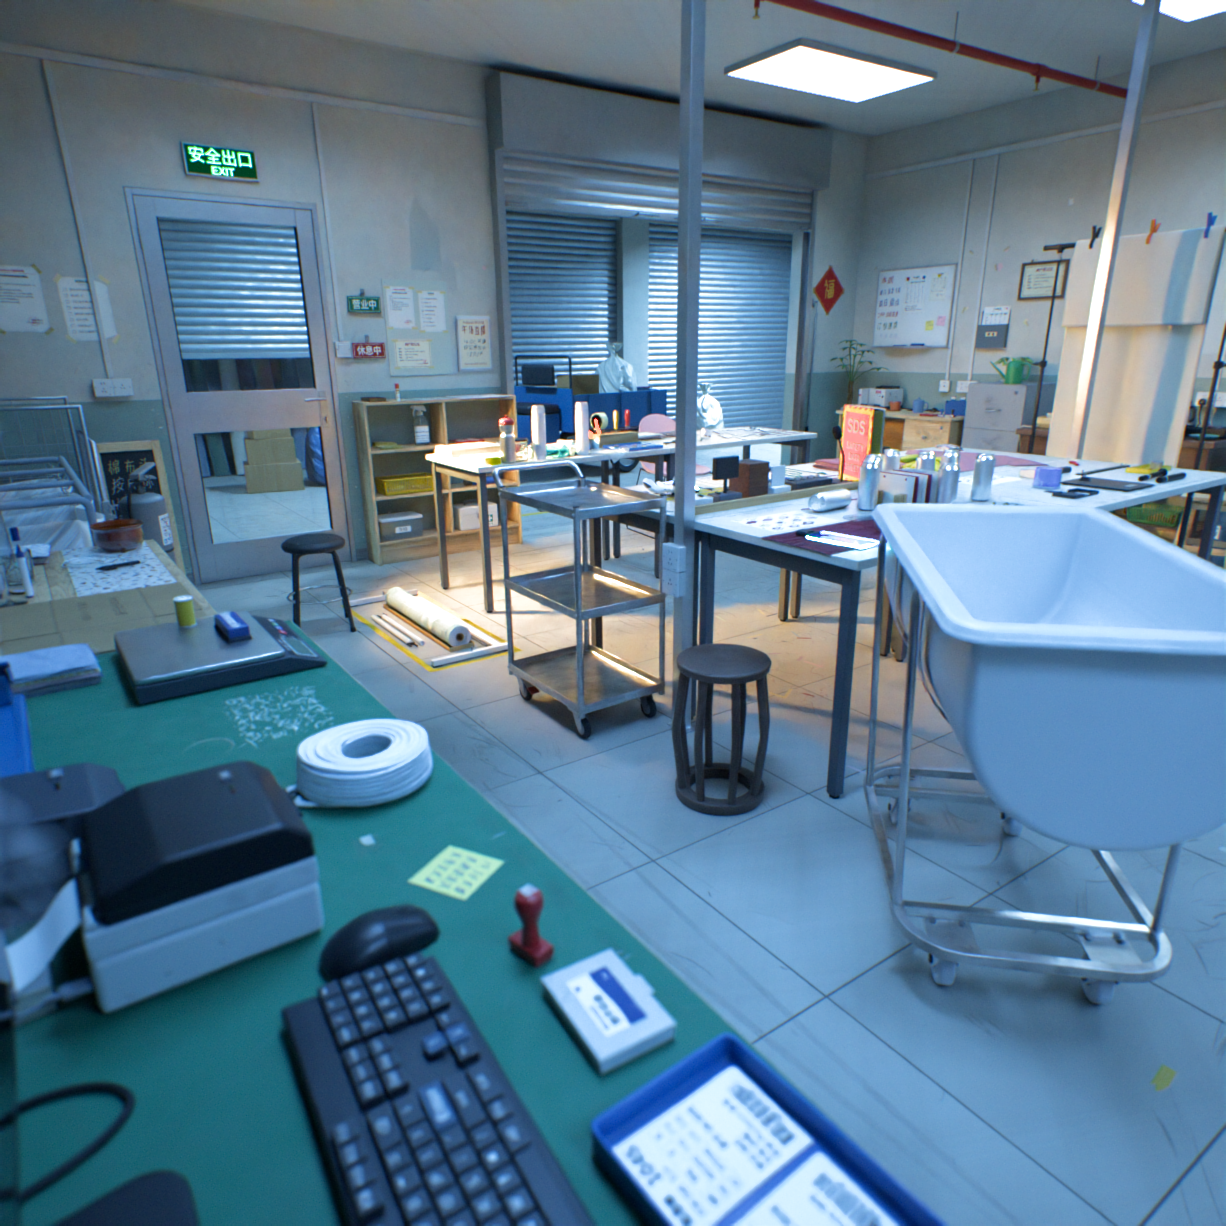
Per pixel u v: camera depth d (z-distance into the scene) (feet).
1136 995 5.948
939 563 7.451
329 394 16.744
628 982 2.460
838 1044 5.537
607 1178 1.950
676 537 9.304
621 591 10.175
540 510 9.486
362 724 3.821
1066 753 4.490
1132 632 4.152
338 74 15.493
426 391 17.852
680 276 8.475
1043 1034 5.619
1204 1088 5.236
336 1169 1.915
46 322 13.956
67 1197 1.938
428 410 17.979
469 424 18.591
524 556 18.152
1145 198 18.168
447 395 18.138
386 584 16.153
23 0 12.912
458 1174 1.885
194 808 2.665
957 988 6.006
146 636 5.135
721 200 20.669
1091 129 18.715
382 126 16.119
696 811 8.257
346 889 2.977
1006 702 4.459
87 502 8.499
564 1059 2.266
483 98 17.064
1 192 13.271
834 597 15.026
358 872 3.070
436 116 16.570
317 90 15.362
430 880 3.015
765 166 20.666
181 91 14.240
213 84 14.411
